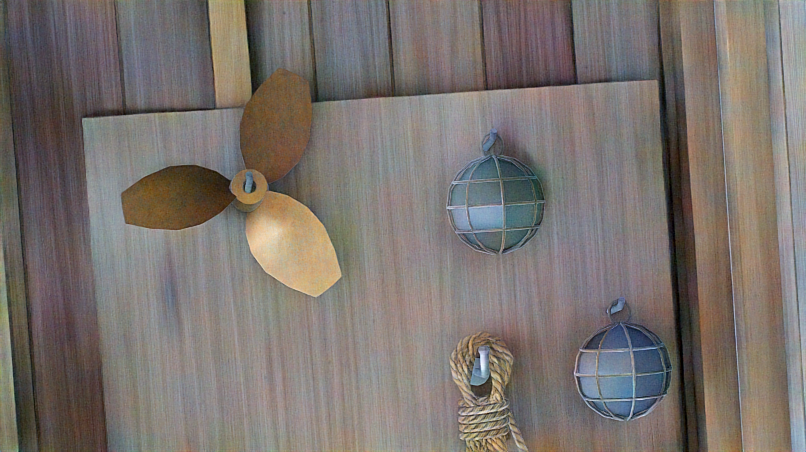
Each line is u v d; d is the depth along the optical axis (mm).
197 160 2410
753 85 2451
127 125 2399
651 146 2471
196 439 2419
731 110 2450
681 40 2486
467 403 2407
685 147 2503
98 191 2397
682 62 2488
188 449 2419
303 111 2407
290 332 2428
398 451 2447
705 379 2502
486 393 2457
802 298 2387
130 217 2355
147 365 2410
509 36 2510
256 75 2476
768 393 2465
